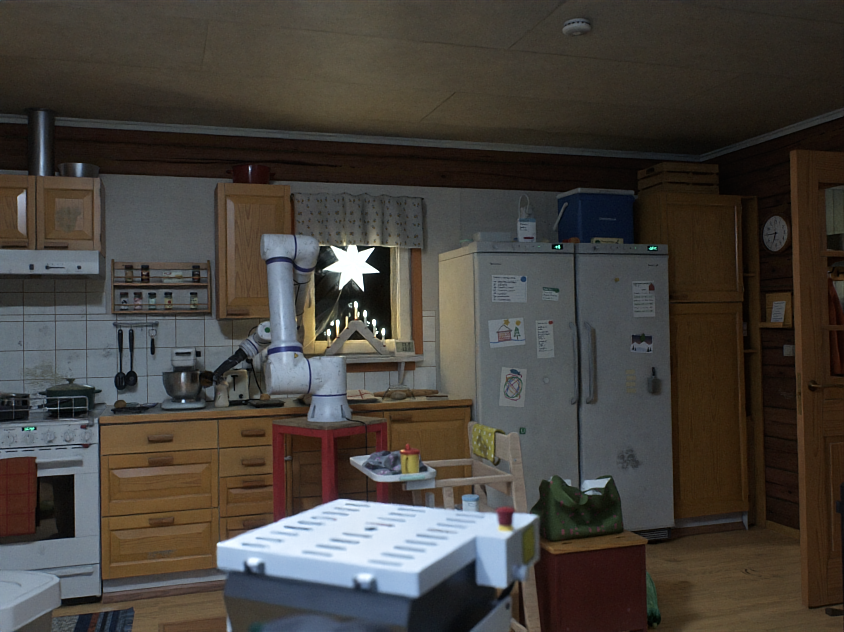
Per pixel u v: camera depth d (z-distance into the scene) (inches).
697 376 191.32
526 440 172.71
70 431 147.74
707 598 147.38
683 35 127.48
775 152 192.81
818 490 141.79
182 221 176.85
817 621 135.12
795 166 142.24
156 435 151.66
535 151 203.52
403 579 56.99
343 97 158.15
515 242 173.13
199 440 154.89
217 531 155.56
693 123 183.56
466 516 72.67
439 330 194.78
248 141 181.89
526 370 173.08
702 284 192.48
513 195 201.73
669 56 137.36
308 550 62.35
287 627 43.69
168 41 126.12
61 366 168.60
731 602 145.05
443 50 132.41
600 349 178.82
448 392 188.12
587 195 188.02
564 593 118.91
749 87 156.27
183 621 140.38
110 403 171.39
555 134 191.74
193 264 176.94
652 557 173.96
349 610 57.81
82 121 170.16
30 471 142.83
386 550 61.96
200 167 178.44
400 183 192.95
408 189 193.20
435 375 194.20
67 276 160.91
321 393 139.24
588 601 120.11
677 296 188.64
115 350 171.95
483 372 170.01
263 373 178.22
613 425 179.38
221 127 178.71
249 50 130.79
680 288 190.74
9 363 165.57
